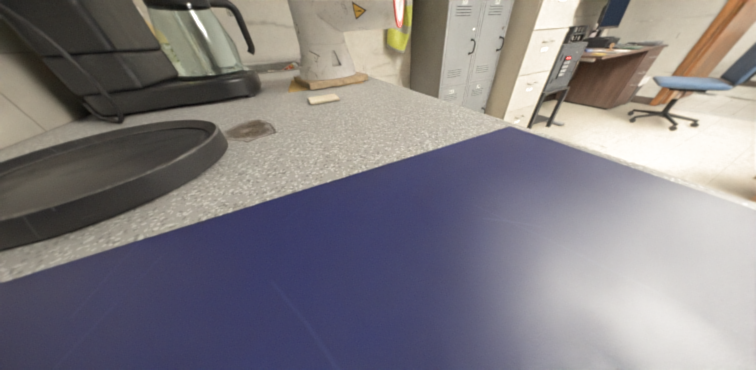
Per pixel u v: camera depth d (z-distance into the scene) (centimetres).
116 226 13.2
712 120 222.0
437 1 132.3
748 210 11.3
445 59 144.4
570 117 251.6
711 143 182.5
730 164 155.7
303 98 40.1
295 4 40.7
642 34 260.0
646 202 12.2
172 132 23.2
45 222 12.0
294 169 17.9
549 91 193.4
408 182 15.2
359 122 26.9
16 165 17.8
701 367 6.4
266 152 21.0
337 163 18.3
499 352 6.9
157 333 8.0
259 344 7.5
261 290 9.1
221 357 7.2
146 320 8.4
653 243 10.0
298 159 19.4
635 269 9.0
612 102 256.7
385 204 13.3
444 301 8.3
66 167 17.3
